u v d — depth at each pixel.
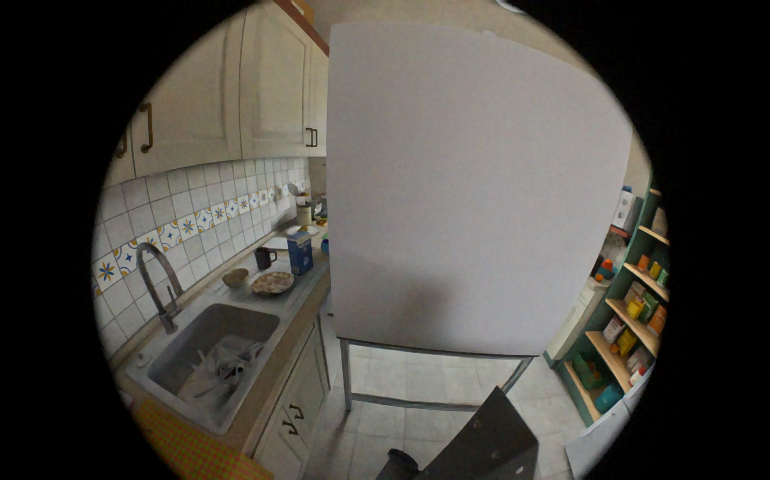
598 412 0.964
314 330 0.912
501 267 0.628
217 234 0.909
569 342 1.377
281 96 0.754
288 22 0.588
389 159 0.524
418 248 0.634
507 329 0.745
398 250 0.646
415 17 0.935
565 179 0.472
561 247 0.566
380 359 1.640
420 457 1.003
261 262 0.999
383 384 1.443
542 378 1.456
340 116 0.483
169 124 0.326
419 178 0.538
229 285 0.814
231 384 0.593
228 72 0.440
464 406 1.107
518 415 0.247
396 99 0.450
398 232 0.618
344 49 0.396
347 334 0.851
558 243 0.562
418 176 0.536
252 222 1.180
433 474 0.509
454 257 0.633
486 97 0.416
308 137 1.097
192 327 0.646
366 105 0.464
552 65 0.332
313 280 0.964
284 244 1.270
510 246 0.592
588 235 0.531
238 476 0.299
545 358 1.634
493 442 0.291
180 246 0.696
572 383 1.298
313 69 0.945
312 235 1.480
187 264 0.744
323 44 0.929
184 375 0.580
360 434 1.115
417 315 0.758
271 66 0.621
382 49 0.390
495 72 0.381
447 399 1.348
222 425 0.373
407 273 0.680
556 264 0.595
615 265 1.278
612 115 0.343
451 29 0.342
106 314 0.370
